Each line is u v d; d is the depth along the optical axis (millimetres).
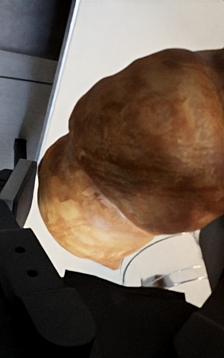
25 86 1241
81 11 372
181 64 118
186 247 447
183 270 429
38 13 647
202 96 112
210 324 81
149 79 119
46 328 78
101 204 144
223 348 75
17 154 1302
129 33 384
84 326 79
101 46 394
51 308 83
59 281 94
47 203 156
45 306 83
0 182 156
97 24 379
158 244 467
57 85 424
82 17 376
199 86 113
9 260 99
